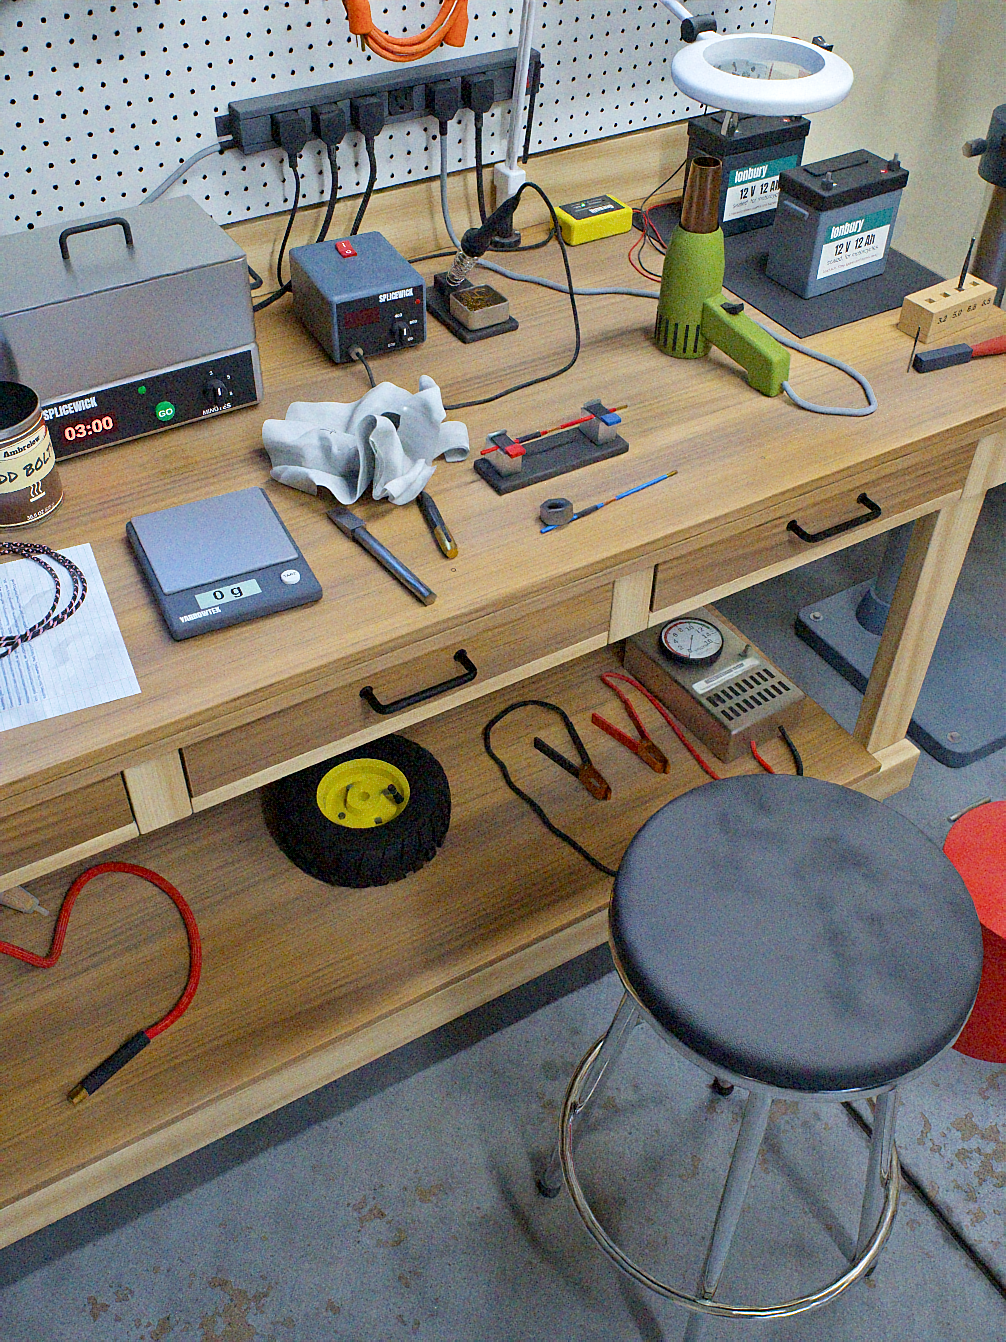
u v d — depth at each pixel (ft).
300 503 4.580
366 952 5.954
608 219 6.024
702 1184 5.930
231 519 4.364
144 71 4.812
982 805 6.266
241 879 6.239
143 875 6.204
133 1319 5.471
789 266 5.673
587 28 5.661
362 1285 5.587
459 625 4.225
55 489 4.478
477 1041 6.440
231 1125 5.648
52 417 4.556
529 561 4.366
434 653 4.430
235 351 4.785
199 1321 5.470
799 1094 3.779
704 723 6.821
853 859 4.225
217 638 4.071
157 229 4.698
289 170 5.351
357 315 5.089
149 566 4.208
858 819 4.353
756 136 5.801
